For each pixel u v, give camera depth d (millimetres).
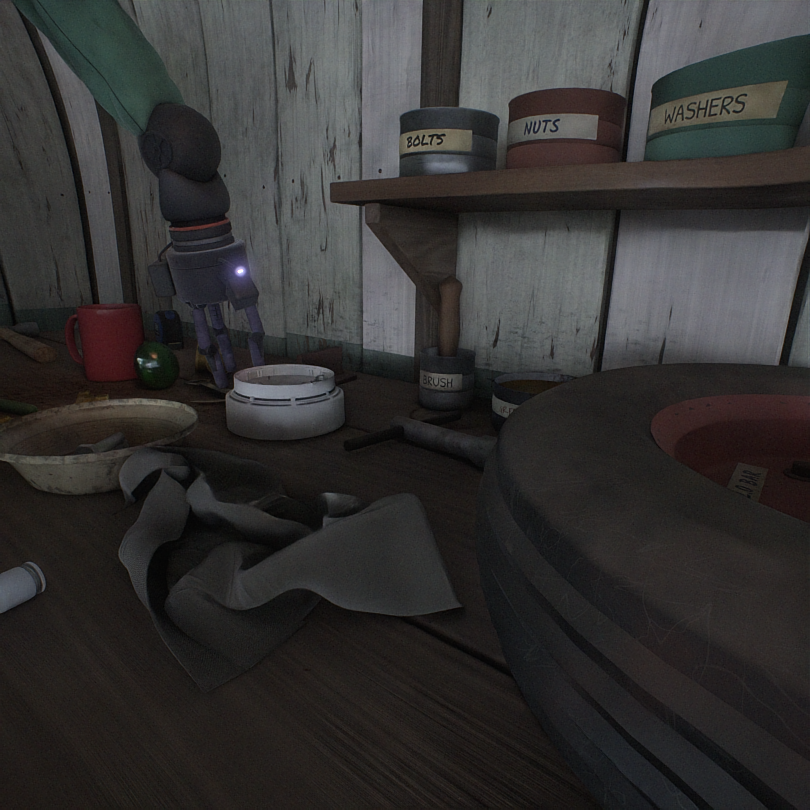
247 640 245
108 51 471
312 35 749
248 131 871
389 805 176
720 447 279
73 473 371
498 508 187
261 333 624
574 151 433
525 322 651
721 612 108
